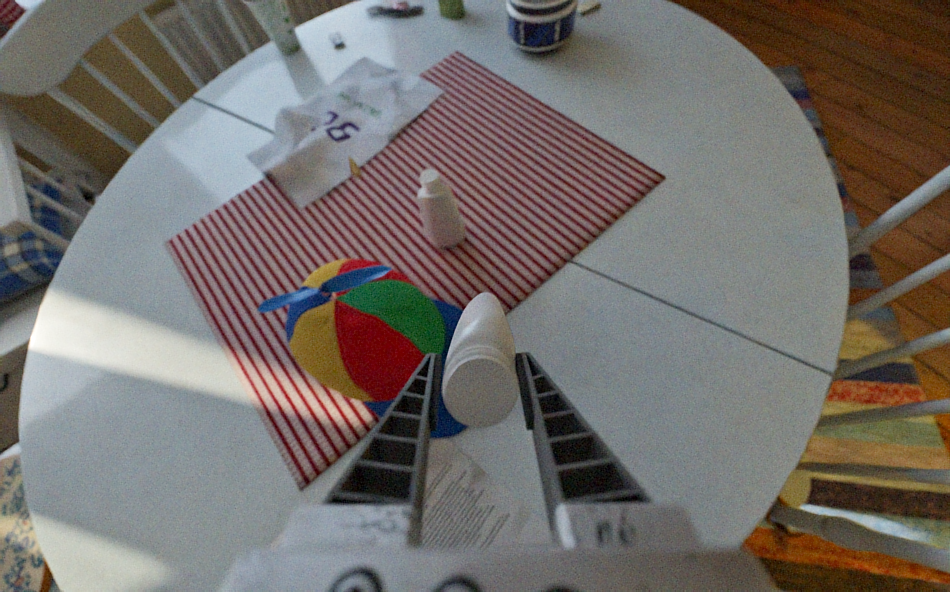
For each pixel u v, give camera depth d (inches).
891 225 21.03
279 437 19.35
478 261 22.32
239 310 23.00
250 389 20.69
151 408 21.07
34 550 29.55
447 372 4.80
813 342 18.06
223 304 23.35
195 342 22.54
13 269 38.30
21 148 49.28
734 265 20.23
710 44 27.76
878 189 53.64
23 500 31.41
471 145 26.45
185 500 18.70
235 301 23.33
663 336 19.11
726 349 18.44
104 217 28.25
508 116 27.16
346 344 16.25
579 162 24.51
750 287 19.60
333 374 17.01
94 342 23.49
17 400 43.53
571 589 2.24
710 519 15.64
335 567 2.37
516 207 23.66
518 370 5.39
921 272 19.54
